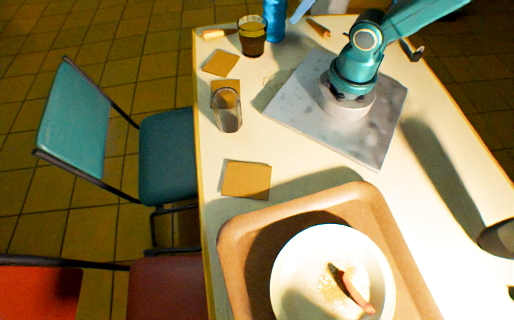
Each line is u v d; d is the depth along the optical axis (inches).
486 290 16.28
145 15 85.54
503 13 88.81
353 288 15.93
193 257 28.86
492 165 21.51
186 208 33.37
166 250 30.45
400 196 20.13
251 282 16.92
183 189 33.17
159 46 75.57
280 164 21.73
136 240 46.27
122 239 46.29
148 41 77.15
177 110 39.95
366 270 17.00
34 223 47.42
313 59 27.66
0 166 54.30
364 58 18.45
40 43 79.11
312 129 22.82
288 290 16.35
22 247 44.95
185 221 48.37
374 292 16.10
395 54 29.44
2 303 15.42
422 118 24.32
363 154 21.51
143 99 64.30
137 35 79.27
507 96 65.66
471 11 89.38
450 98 25.86
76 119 25.23
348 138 22.34
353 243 17.66
